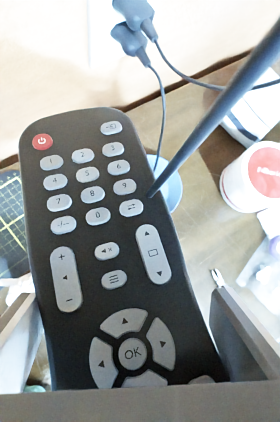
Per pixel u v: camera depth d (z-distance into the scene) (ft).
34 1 0.717
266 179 1.232
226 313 0.332
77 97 1.212
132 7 0.802
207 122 0.173
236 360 0.299
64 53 0.937
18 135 1.230
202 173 1.457
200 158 1.471
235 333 0.302
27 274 1.196
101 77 1.175
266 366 0.242
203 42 1.372
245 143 1.440
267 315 1.384
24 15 0.737
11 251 1.205
